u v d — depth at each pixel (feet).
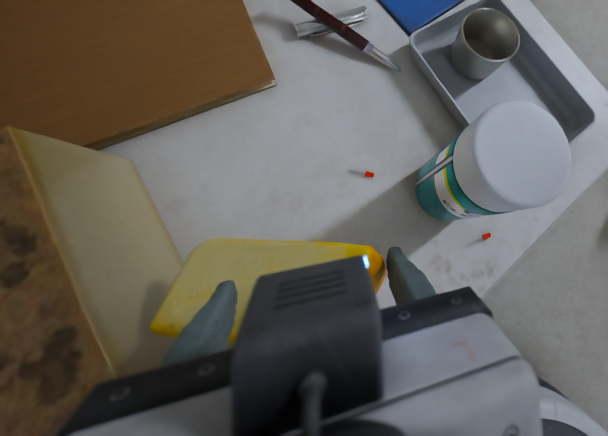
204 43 1.114
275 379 0.246
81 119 0.945
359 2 1.395
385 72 1.293
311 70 1.225
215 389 0.292
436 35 1.387
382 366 0.275
